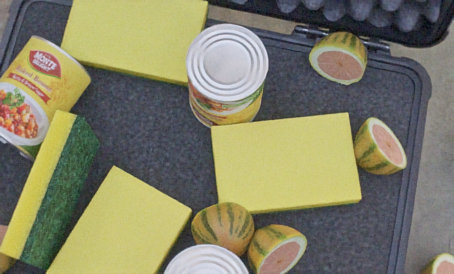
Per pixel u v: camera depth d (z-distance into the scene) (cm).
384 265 71.8
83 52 74.8
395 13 74.6
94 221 69.7
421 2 73.3
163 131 75.5
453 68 90.6
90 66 76.7
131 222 69.8
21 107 68.6
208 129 75.6
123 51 74.7
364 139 70.5
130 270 68.3
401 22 73.8
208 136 75.4
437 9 71.5
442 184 86.5
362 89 76.9
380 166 70.3
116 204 70.3
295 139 72.4
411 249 84.3
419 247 84.4
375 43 77.3
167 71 74.3
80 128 66.4
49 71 69.6
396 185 74.1
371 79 77.2
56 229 69.0
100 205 70.3
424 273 79.5
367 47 77.8
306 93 76.8
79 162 69.7
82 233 69.3
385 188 74.0
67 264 68.3
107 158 74.7
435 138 88.1
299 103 76.4
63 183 66.6
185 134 75.4
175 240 70.7
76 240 69.1
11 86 69.1
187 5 75.4
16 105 68.5
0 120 68.0
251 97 67.6
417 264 83.8
